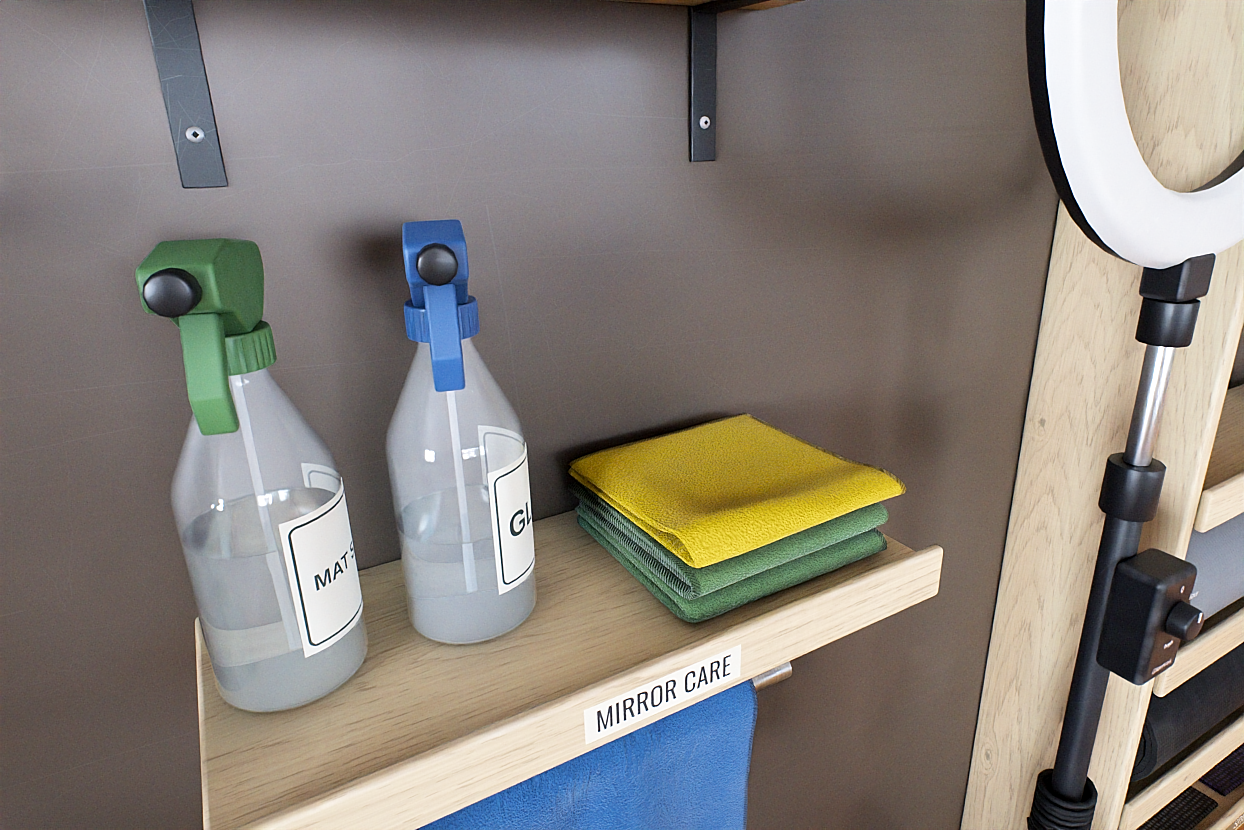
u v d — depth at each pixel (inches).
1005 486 32.15
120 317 14.77
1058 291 29.10
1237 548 30.65
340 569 14.16
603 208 19.26
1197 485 26.25
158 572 16.40
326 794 11.69
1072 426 29.61
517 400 19.55
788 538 16.91
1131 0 25.11
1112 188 16.37
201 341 11.49
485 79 16.94
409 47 15.99
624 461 19.47
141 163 14.26
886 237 24.55
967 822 38.27
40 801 16.49
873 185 23.64
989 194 26.47
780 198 21.97
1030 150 26.92
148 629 16.62
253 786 12.46
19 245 13.70
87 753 16.70
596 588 17.58
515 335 19.02
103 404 15.03
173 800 17.96
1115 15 14.82
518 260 18.51
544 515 20.94
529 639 15.88
